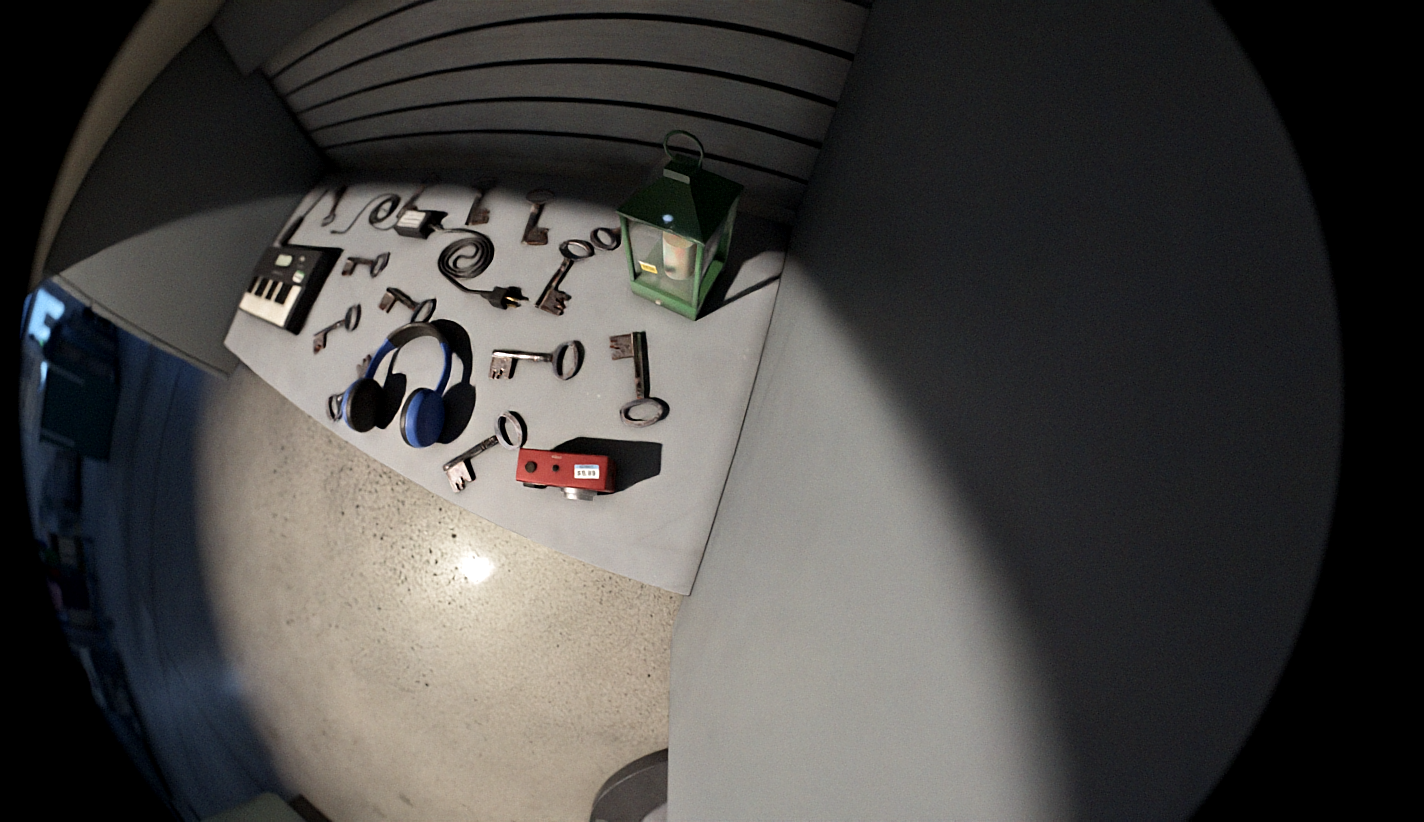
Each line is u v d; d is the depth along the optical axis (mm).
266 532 532
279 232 587
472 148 604
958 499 60
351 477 591
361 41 307
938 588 55
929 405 81
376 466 602
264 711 355
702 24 315
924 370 88
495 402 477
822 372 188
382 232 566
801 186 528
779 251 554
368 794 347
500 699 492
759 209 632
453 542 572
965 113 74
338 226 579
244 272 512
